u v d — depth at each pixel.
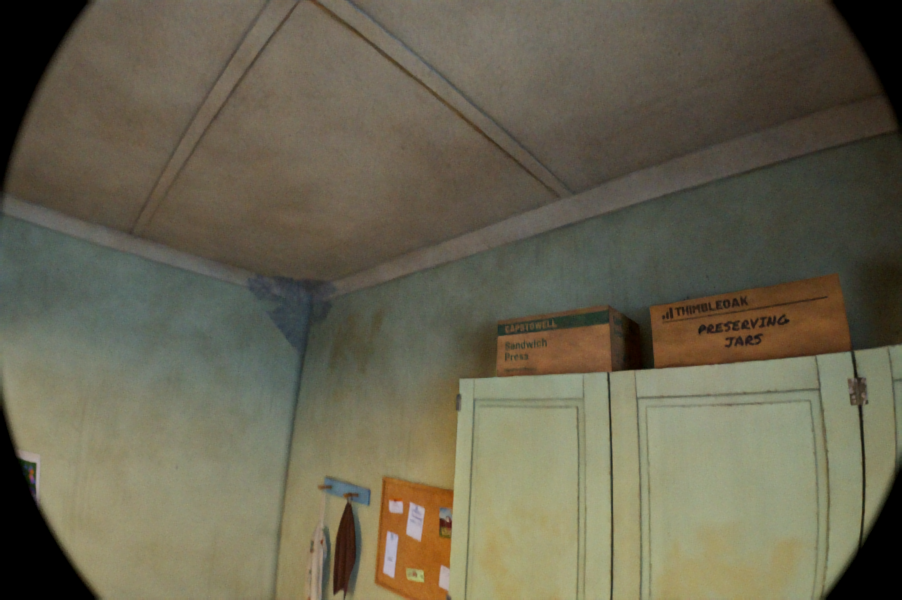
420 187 1.438
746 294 0.803
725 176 1.139
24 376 1.535
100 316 1.840
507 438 1.061
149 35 0.832
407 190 1.462
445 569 1.447
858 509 0.545
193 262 2.199
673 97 0.969
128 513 1.767
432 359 1.798
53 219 1.704
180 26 0.818
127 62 0.903
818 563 0.566
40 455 1.520
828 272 0.912
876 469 0.543
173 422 2.014
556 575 0.875
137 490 1.823
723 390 0.753
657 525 0.768
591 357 1.011
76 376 1.718
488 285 1.683
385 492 1.772
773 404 0.689
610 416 0.902
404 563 1.590
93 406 1.752
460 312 1.754
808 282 0.723
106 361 1.830
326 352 2.441
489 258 1.719
